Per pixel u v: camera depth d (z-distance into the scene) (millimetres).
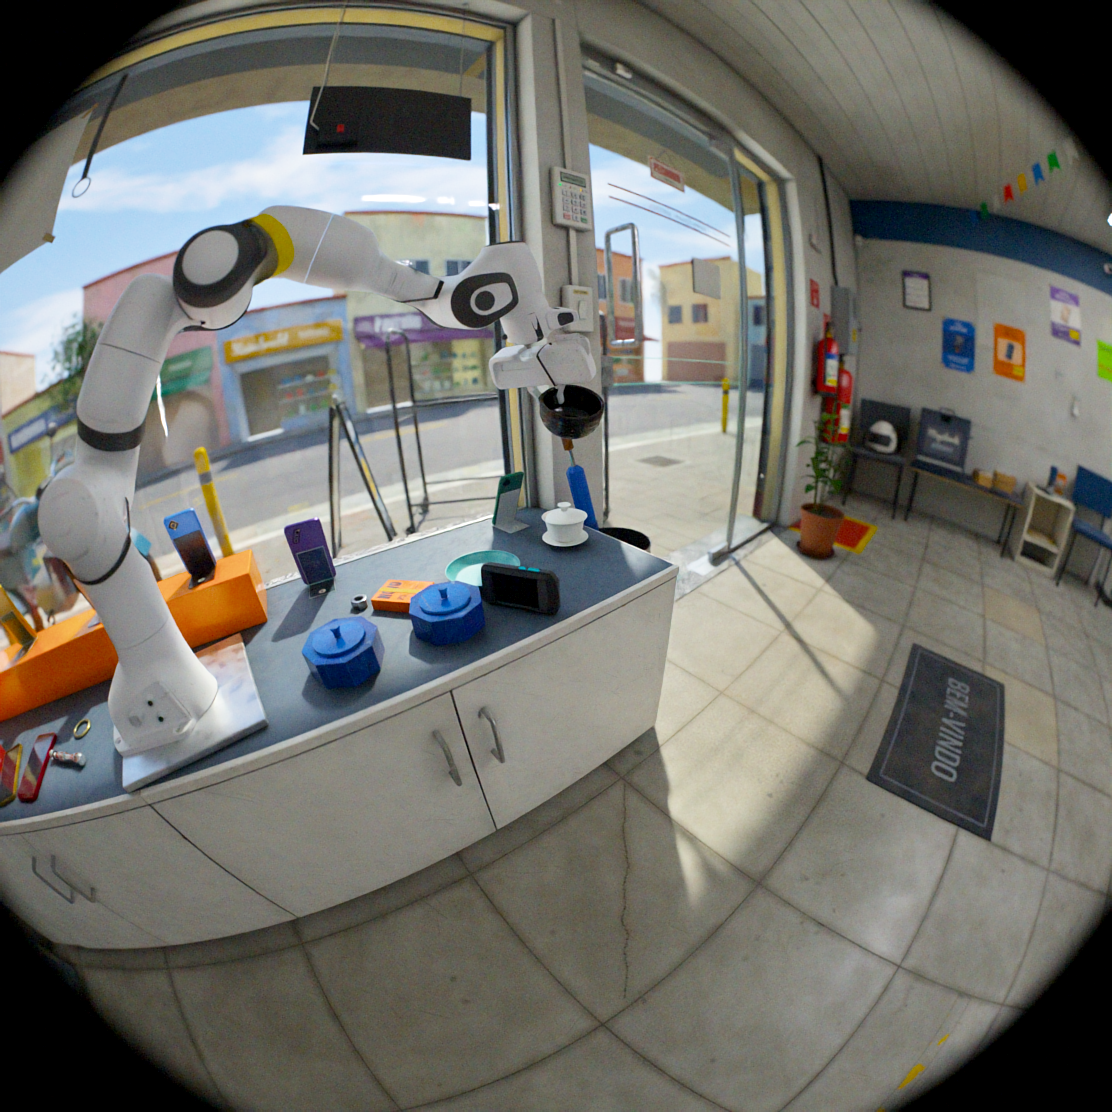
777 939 464
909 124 688
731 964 441
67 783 204
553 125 669
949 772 670
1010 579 1458
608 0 451
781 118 1164
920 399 2233
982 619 1225
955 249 1428
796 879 584
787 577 1777
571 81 616
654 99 853
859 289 2290
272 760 390
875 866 536
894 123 757
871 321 2331
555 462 1054
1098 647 690
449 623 588
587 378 678
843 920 448
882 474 2718
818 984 330
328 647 511
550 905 622
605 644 730
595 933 556
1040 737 575
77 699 357
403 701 495
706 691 1185
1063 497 1255
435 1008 381
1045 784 422
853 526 2293
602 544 906
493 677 584
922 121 593
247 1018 207
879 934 374
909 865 495
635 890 642
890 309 2150
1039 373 1249
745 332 1562
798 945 435
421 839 605
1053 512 1404
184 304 277
